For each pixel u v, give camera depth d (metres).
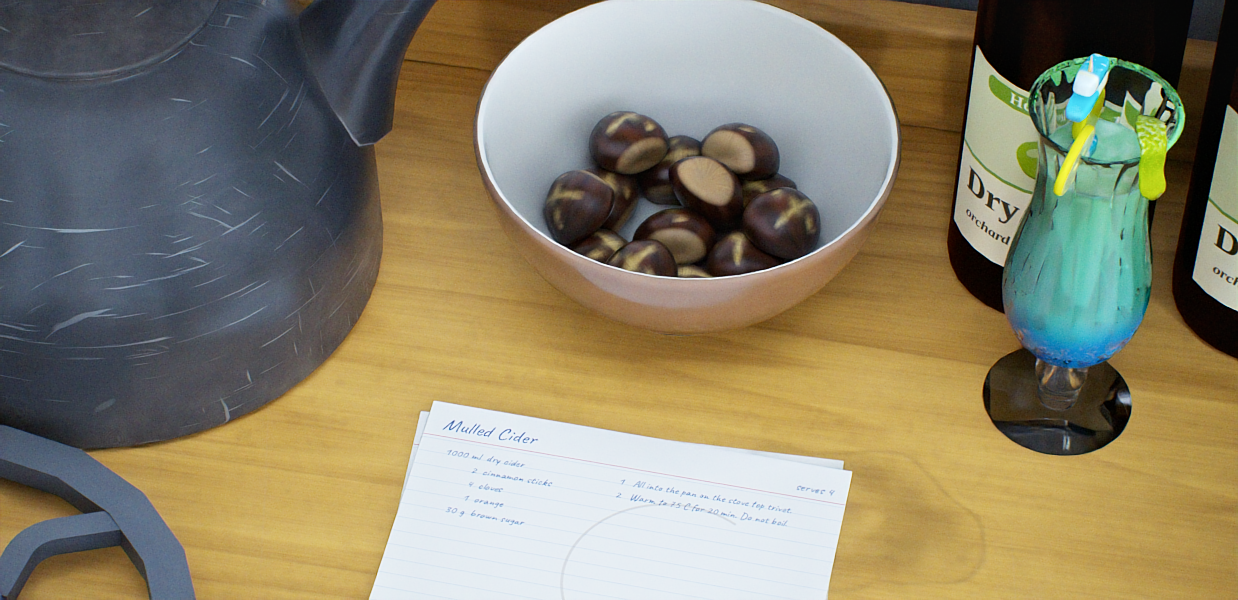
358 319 1.282
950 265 1.314
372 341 1.280
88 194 1.188
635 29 1.316
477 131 1.257
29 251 1.193
